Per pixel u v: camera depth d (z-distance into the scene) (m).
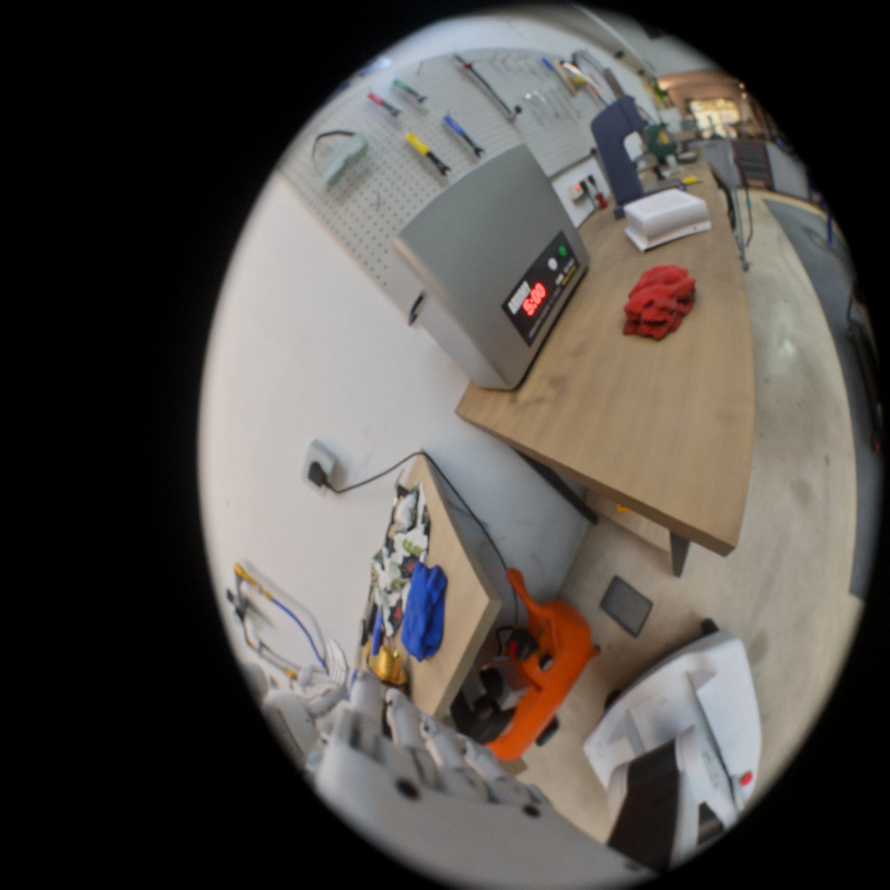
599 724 0.381
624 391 0.200
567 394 0.256
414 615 0.160
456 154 0.311
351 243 0.234
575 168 0.603
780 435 0.531
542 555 0.923
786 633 0.246
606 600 0.858
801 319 0.446
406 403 0.451
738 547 0.564
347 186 0.157
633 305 0.201
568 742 0.608
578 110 0.469
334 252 0.218
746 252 0.881
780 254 0.572
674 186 0.265
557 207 0.286
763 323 0.702
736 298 0.137
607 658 0.737
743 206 0.974
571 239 0.324
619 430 0.186
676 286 0.166
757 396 0.673
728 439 0.114
